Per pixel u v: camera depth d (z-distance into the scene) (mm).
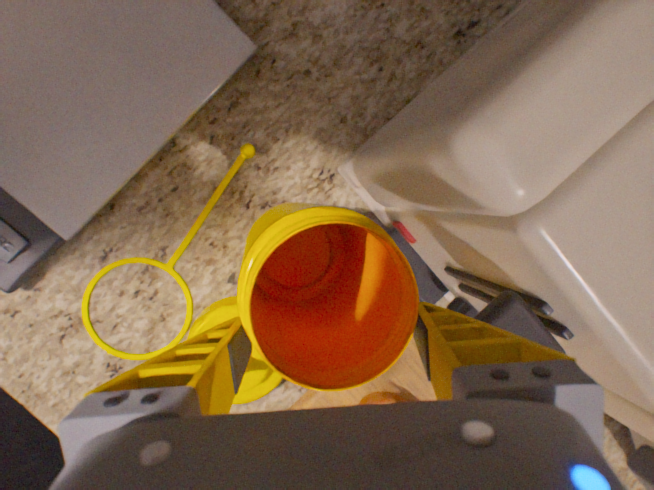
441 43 312
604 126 136
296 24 297
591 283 141
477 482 75
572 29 135
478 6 313
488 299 218
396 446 84
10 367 294
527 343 129
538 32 154
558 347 171
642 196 139
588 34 133
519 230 142
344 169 286
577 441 86
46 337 295
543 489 73
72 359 299
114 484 84
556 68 132
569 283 142
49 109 264
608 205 138
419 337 165
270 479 80
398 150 188
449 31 312
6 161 264
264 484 79
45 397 299
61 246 290
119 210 293
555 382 107
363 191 303
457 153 138
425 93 288
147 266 299
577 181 137
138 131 272
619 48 133
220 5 289
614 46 133
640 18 133
